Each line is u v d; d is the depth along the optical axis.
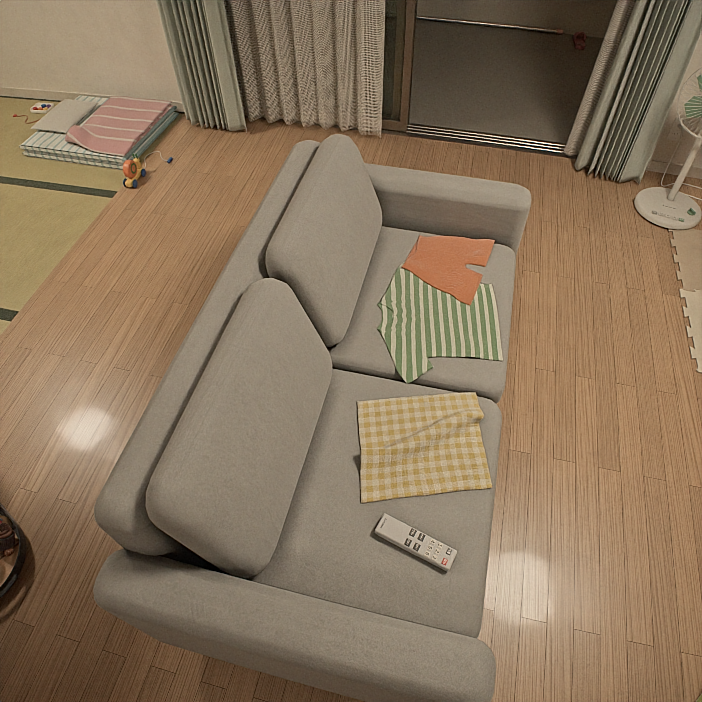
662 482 1.751
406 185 1.850
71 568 1.602
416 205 1.884
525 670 1.426
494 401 1.567
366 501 1.302
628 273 2.352
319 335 1.518
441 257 1.830
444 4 3.977
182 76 2.887
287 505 1.243
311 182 1.513
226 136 3.065
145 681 1.417
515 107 3.239
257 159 2.915
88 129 2.914
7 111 3.319
